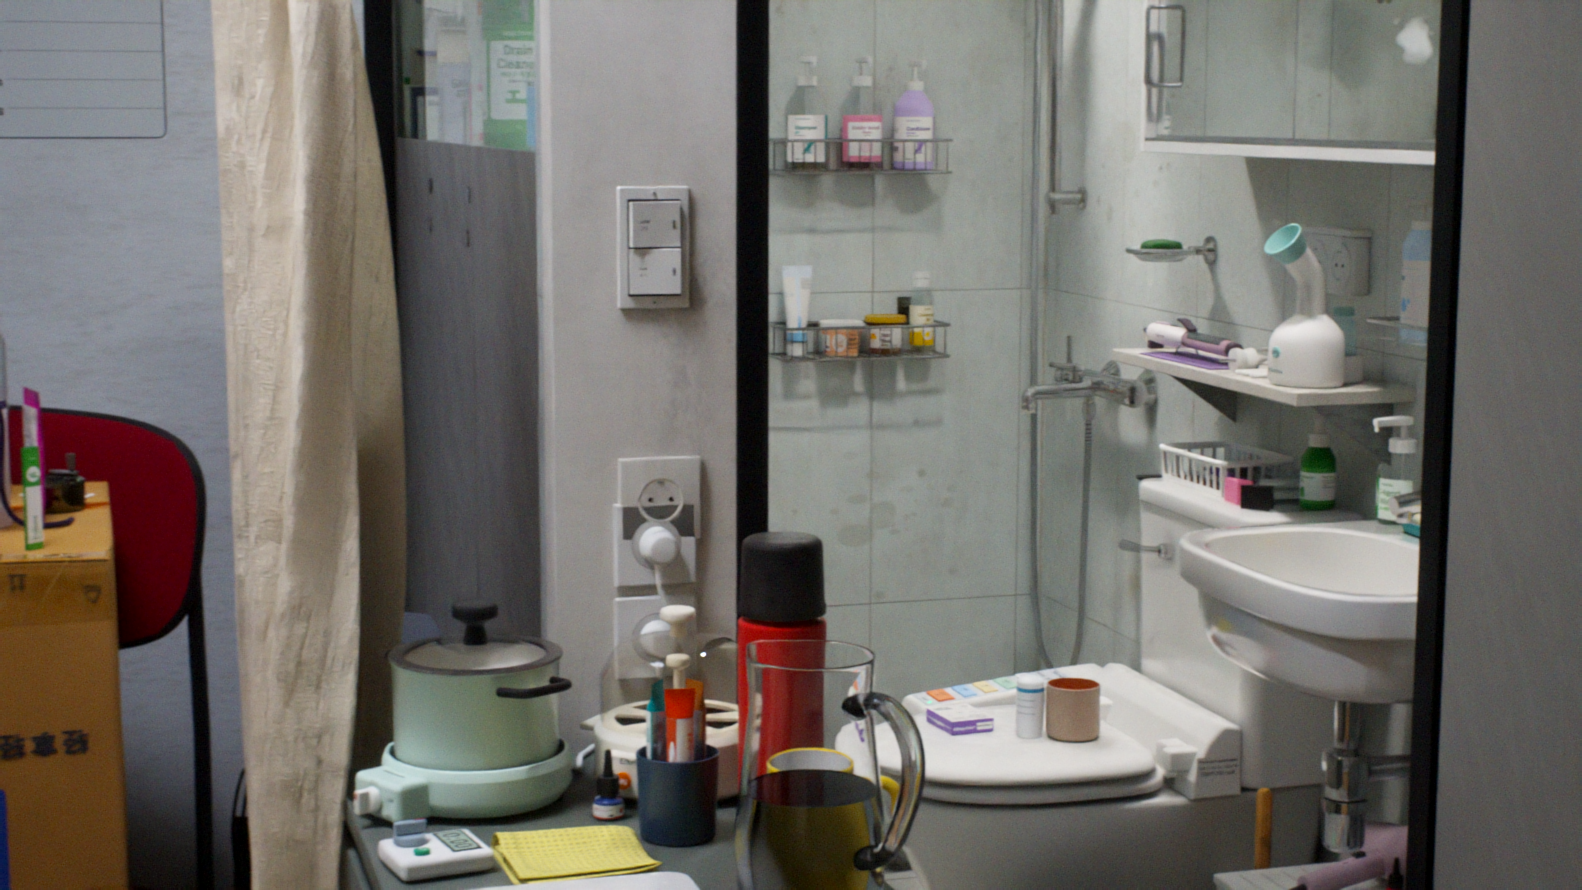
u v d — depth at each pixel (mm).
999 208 4559
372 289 2387
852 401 4528
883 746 3495
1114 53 4267
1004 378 4610
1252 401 3812
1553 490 2420
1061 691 3487
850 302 4500
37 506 2419
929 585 4624
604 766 2121
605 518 2373
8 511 2521
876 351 4441
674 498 2381
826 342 4415
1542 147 2423
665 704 2039
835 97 4437
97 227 3424
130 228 3437
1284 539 3249
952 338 4568
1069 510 4540
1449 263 2631
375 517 2420
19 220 3393
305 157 2134
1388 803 3456
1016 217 4572
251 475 2273
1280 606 2877
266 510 2228
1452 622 2634
